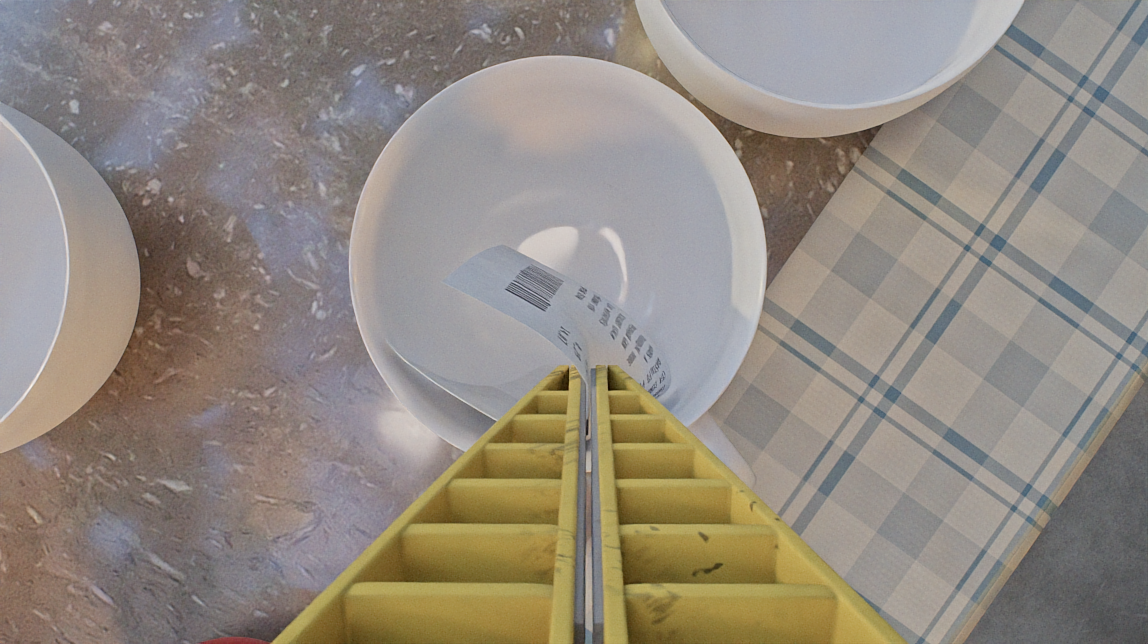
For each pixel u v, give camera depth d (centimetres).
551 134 23.9
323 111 26.7
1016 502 26.1
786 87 25.6
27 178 25.3
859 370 26.4
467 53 26.7
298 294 26.6
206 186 26.7
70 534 26.5
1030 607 99.1
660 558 9.5
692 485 10.8
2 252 26.1
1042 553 99.3
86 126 26.9
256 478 26.4
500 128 23.2
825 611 8.1
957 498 26.2
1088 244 26.4
